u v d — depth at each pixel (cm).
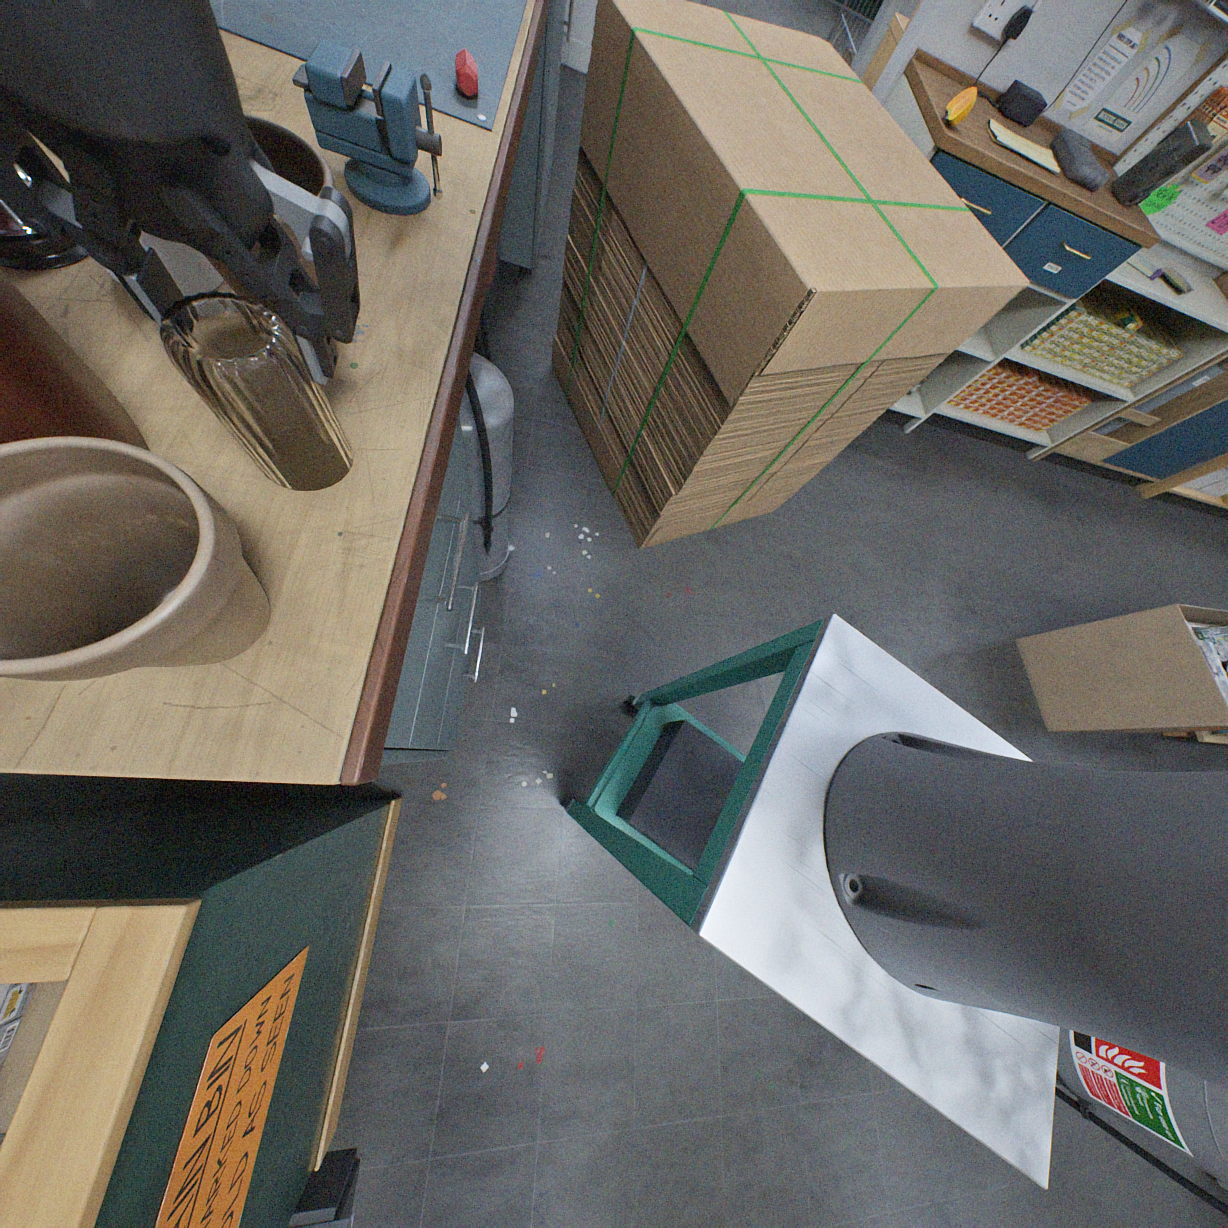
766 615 142.0
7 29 10.3
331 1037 68.7
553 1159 84.1
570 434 146.3
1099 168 114.9
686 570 139.7
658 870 44.0
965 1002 31.7
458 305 39.0
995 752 45.9
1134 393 181.2
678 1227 85.5
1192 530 237.3
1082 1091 79.0
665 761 84.2
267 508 28.4
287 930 48.0
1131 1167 112.4
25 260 29.4
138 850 42.4
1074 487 220.2
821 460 128.0
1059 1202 105.0
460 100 49.0
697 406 90.7
